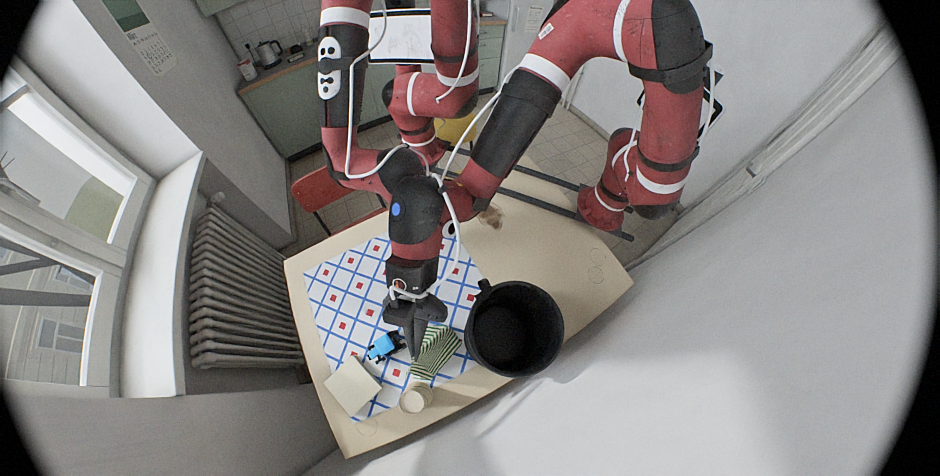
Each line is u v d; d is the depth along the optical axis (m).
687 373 0.191
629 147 0.431
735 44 0.773
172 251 0.500
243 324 0.799
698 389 0.157
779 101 0.700
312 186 0.902
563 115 2.416
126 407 0.190
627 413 0.209
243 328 0.749
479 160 0.403
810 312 0.097
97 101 0.303
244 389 0.696
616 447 0.168
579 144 2.166
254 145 1.359
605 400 0.270
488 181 0.419
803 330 0.094
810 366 0.069
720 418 0.108
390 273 0.344
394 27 0.495
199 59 0.780
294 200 1.803
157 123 0.532
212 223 0.787
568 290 0.706
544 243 0.785
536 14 1.763
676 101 0.207
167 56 0.528
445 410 0.545
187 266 0.675
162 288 0.438
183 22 0.616
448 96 0.551
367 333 0.639
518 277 0.728
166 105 0.540
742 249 0.317
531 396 0.475
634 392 0.239
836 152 0.172
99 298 0.306
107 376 0.251
